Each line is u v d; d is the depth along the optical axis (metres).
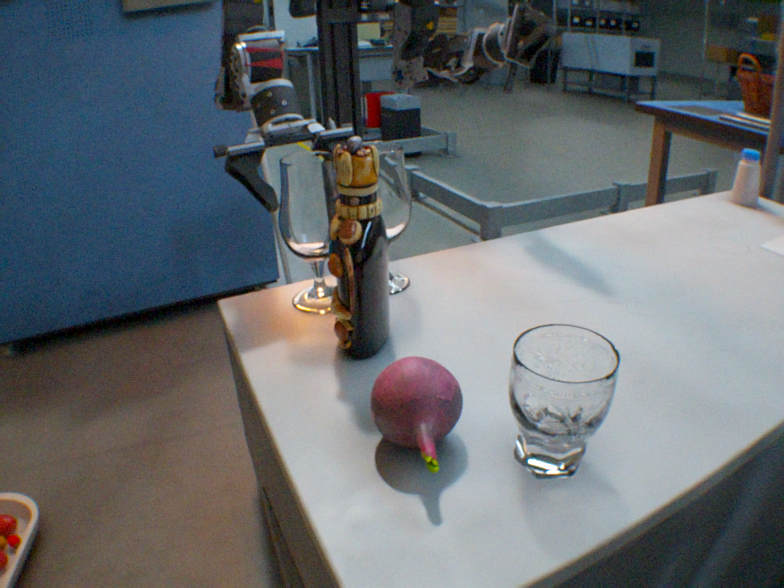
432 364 0.422
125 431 1.559
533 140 5.026
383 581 0.325
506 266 0.740
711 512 0.424
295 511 0.434
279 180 4.024
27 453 1.448
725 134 1.206
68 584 1.052
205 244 2.083
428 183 3.214
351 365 0.546
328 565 0.341
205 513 1.280
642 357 0.531
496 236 2.741
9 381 1.788
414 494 0.392
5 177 1.654
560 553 0.334
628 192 3.026
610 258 0.752
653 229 0.851
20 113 1.595
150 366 1.876
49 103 1.629
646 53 7.317
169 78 1.776
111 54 1.656
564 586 0.341
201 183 1.981
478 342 0.574
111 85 1.700
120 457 1.455
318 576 0.413
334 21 0.872
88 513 1.257
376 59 4.408
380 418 0.413
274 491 0.574
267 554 1.170
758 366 0.498
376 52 4.340
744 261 0.729
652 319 0.597
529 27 0.730
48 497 1.296
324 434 0.455
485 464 0.415
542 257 0.763
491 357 0.548
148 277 2.036
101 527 1.219
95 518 1.244
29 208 1.736
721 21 6.278
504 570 0.326
